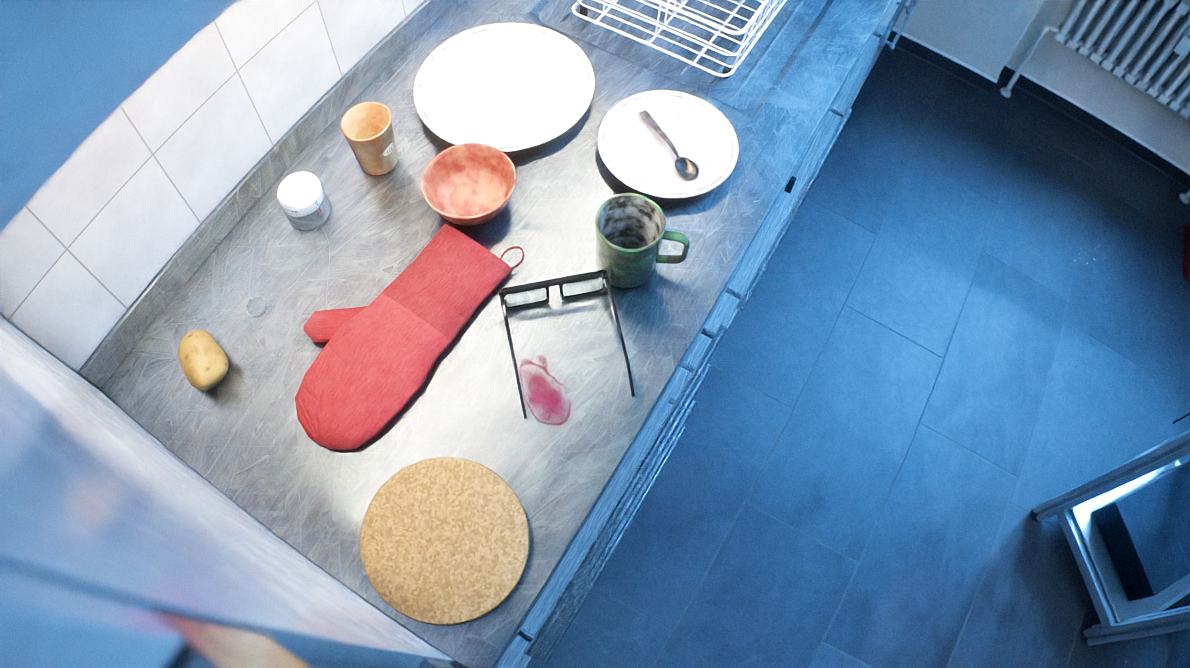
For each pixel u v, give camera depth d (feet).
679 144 3.473
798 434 6.031
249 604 1.013
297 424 2.820
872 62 6.978
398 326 2.917
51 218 2.238
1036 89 7.865
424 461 2.750
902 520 5.751
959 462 5.981
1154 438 6.147
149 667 0.590
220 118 2.802
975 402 6.225
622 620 5.342
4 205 1.052
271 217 3.225
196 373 2.734
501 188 3.284
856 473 5.908
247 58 2.766
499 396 2.918
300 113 3.253
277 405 2.848
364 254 3.162
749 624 5.365
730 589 5.474
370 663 1.533
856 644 5.318
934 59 7.955
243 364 2.914
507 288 2.964
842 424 6.085
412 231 3.222
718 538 5.640
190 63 2.505
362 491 2.725
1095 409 6.249
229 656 0.698
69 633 0.463
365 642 1.477
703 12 3.951
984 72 7.727
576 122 3.526
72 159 2.212
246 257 3.130
